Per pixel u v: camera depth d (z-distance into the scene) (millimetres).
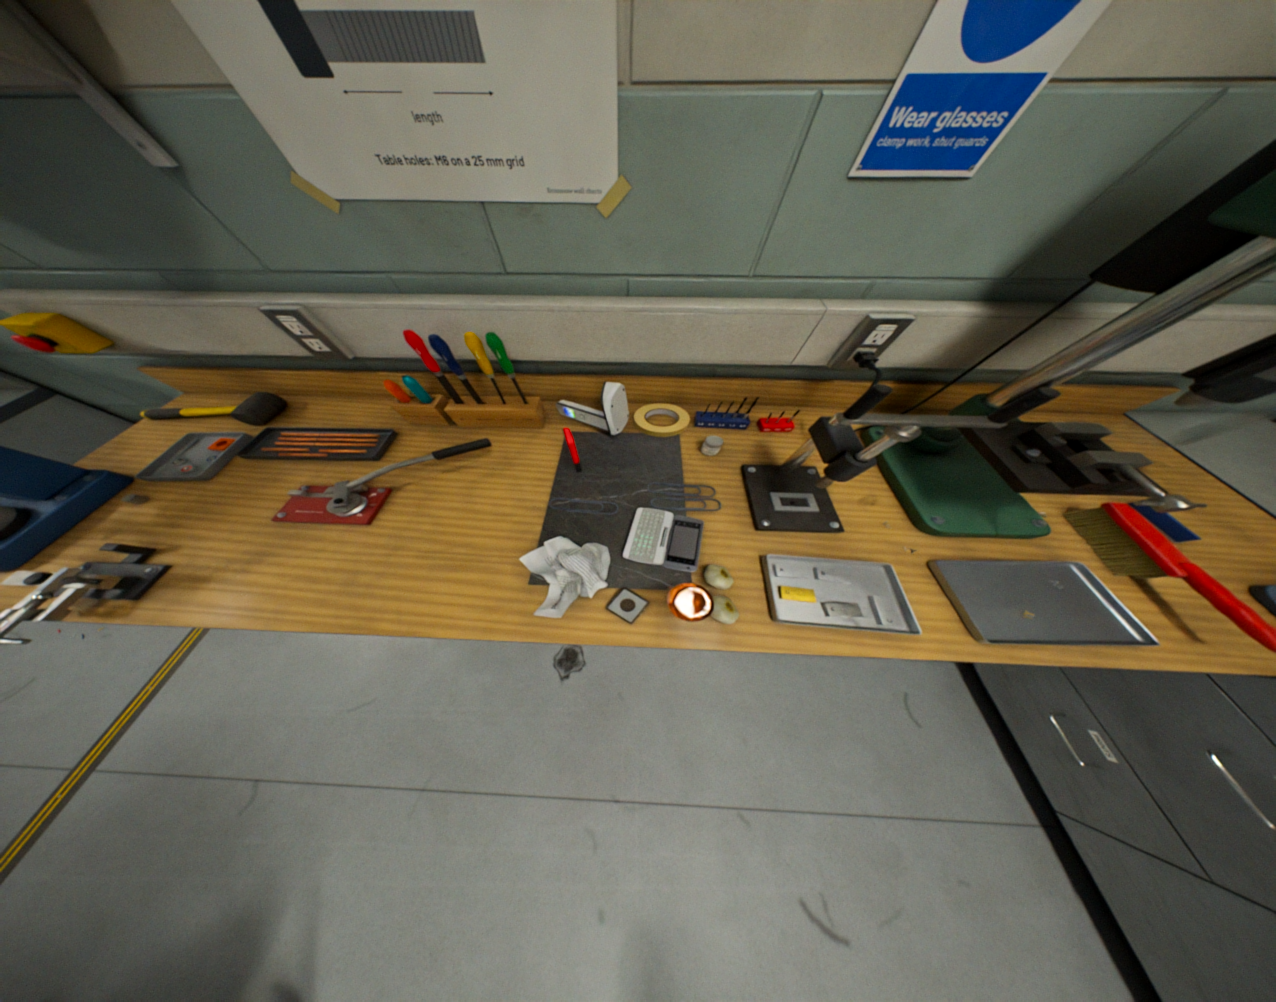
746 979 726
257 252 479
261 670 1118
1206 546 515
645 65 302
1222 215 290
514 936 764
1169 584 476
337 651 1155
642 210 410
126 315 551
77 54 309
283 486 601
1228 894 591
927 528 520
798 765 956
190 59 309
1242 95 305
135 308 537
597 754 973
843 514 557
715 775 942
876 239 431
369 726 1018
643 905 792
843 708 1043
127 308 538
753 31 282
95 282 536
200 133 358
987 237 424
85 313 551
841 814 891
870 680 1092
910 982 723
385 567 498
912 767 952
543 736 1001
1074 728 802
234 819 889
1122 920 712
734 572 491
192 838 867
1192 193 374
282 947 755
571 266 481
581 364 671
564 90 317
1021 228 413
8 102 341
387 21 284
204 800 913
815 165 363
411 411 662
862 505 569
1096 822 757
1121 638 426
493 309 514
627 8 274
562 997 712
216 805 907
